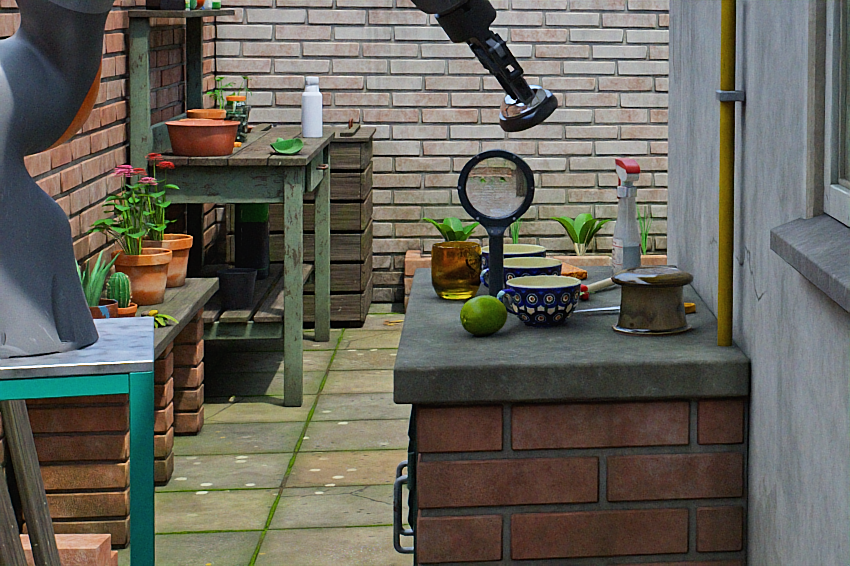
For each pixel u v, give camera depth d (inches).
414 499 96.10
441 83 314.16
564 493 94.23
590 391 93.60
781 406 85.99
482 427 93.31
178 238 218.96
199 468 202.30
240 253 261.13
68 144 196.33
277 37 309.03
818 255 71.51
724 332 98.48
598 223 316.41
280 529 179.58
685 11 125.33
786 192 84.85
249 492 192.74
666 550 95.33
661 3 320.05
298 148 236.39
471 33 98.70
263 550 172.39
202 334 219.88
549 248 318.94
